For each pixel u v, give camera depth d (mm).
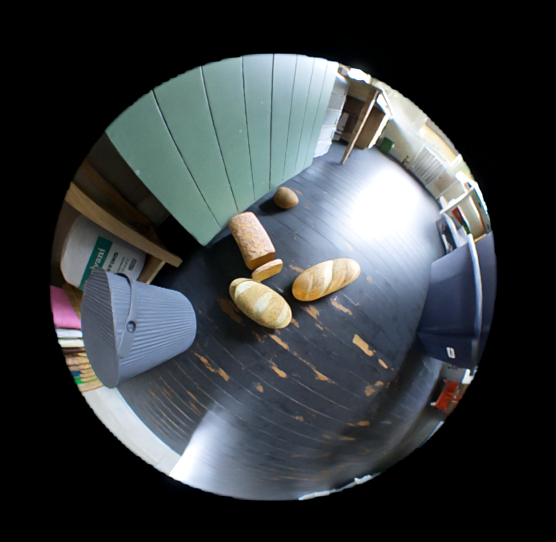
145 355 181
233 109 130
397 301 485
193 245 526
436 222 703
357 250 542
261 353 428
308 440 305
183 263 504
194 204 282
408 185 836
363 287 498
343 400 370
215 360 413
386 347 428
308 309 472
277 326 389
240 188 375
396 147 929
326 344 439
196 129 128
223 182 303
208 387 379
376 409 335
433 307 393
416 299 488
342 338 445
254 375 405
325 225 568
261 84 86
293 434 321
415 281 516
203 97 69
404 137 647
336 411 354
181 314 364
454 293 265
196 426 306
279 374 408
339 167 730
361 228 578
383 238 572
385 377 387
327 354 430
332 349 434
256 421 343
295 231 552
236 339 438
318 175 675
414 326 449
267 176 424
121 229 190
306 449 282
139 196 358
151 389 336
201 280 488
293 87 114
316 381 400
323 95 162
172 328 297
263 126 218
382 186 722
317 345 439
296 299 481
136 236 247
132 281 208
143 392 319
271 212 575
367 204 633
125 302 164
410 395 326
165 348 257
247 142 240
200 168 215
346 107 533
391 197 694
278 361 422
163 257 393
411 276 523
